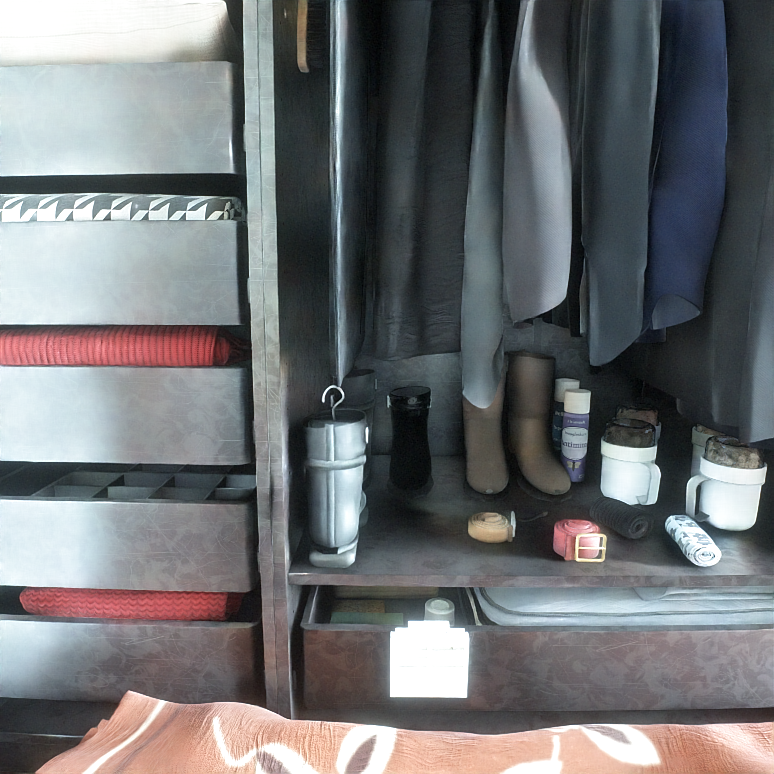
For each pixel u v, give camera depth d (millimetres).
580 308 707
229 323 735
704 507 945
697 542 811
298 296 872
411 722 880
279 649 805
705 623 832
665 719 881
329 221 1257
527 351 1302
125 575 798
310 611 862
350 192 733
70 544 791
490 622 882
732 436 908
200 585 800
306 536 908
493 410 1185
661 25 695
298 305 873
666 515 995
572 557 831
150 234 716
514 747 700
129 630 814
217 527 784
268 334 727
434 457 1329
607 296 673
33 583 803
